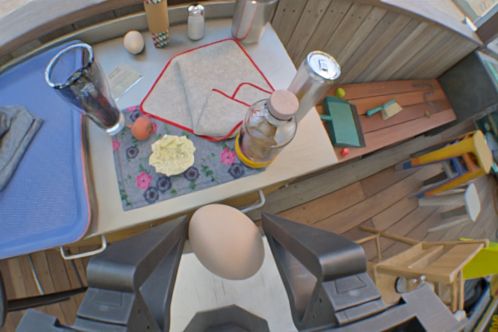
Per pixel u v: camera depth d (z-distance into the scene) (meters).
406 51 0.927
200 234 0.121
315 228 0.099
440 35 0.798
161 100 0.375
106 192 0.317
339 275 0.067
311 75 0.289
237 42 0.452
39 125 0.293
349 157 0.956
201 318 0.377
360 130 1.013
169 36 0.428
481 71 1.010
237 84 0.415
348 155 0.958
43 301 0.477
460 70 1.194
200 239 0.120
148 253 0.074
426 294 0.055
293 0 0.508
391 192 1.487
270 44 0.471
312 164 0.401
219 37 0.450
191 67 0.406
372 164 1.518
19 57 0.292
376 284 0.693
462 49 0.996
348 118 1.016
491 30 0.806
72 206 0.280
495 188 1.968
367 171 1.490
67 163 0.296
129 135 0.348
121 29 0.388
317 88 0.304
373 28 0.702
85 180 0.283
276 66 0.453
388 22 0.668
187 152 0.328
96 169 0.323
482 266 1.101
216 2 0.421
